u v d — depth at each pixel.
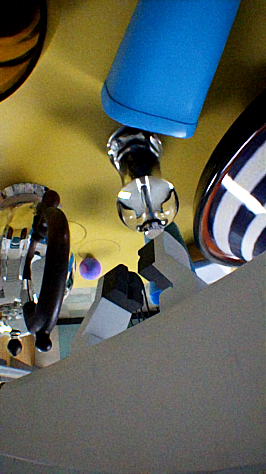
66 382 0.071
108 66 0.152
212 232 0.236
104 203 0.284
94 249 0.371
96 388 0.059
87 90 0.166
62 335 3.260
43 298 0.132
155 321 0.060
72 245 0.225
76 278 0.453
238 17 0.125
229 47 0.146
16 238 0.179
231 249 0.246
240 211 0.187
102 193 0.269
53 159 0.217
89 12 0.117
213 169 0.163
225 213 0.200
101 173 0.243
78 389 0.064
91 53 0.142
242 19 0.127
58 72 0.149
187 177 0.266
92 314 0.102
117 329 0.108
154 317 0.062
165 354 0.051
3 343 1.901
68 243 0.145
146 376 0.050
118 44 0.139
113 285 0.106
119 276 0.112
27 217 0.190
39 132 0.190
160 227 0.164
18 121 0.176
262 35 0.136
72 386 0.067
